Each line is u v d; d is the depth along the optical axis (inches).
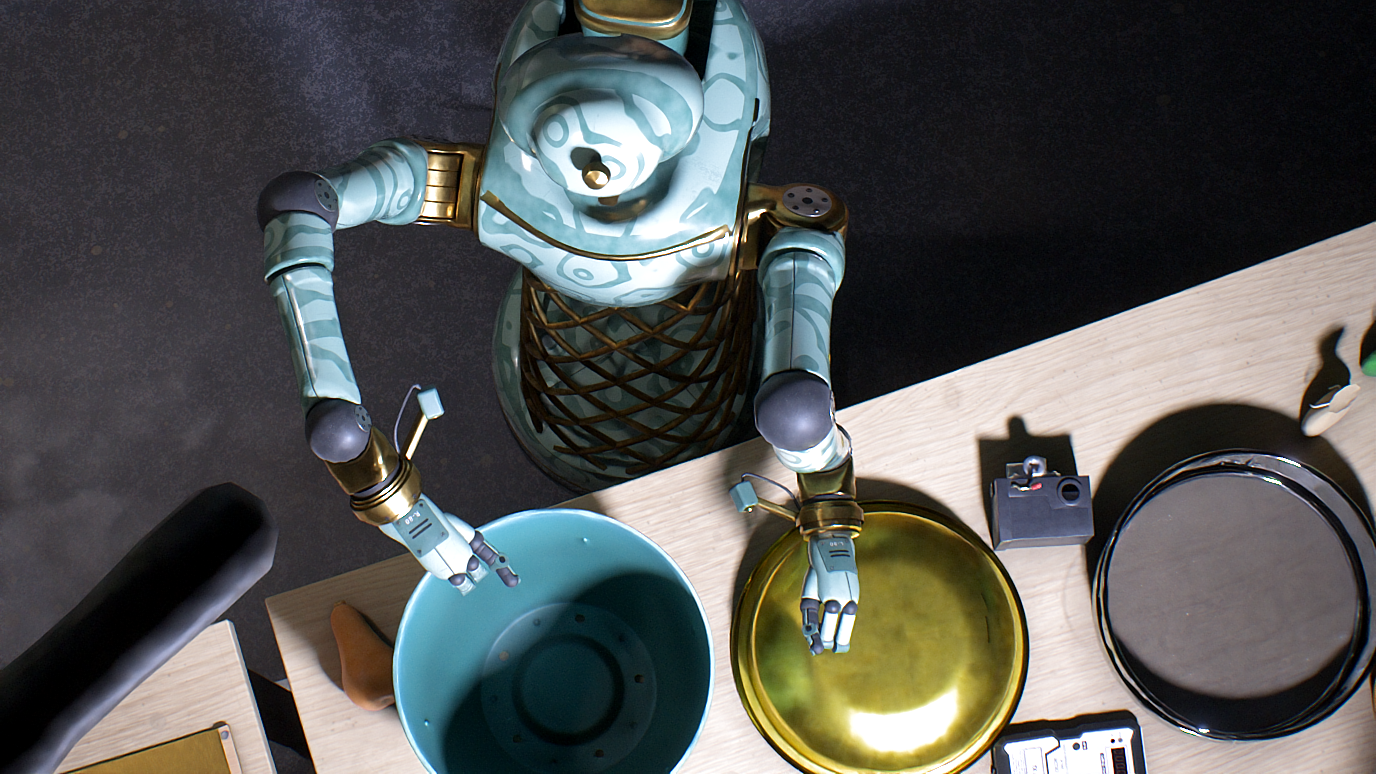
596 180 70.92
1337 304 94.45
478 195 85.65
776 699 87.76
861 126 128.48
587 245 84.18
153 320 126.63
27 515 123.17
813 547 85.19
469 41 131.38
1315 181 126.01
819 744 87.05
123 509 123.05
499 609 90.83
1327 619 89.99
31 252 128.33
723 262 84.95
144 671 28.65
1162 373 93.87
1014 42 129.73
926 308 124.72
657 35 82.85
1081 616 90.64
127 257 127.96
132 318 126.73
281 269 77.07
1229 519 91.59
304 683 91.28
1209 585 90.72
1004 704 89.55
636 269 84.72
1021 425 93.45
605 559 88.85
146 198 129.10
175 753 92.25
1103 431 93.18
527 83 72.59
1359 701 88.78
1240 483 92.06
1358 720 88.52
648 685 90.36
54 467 124.02
